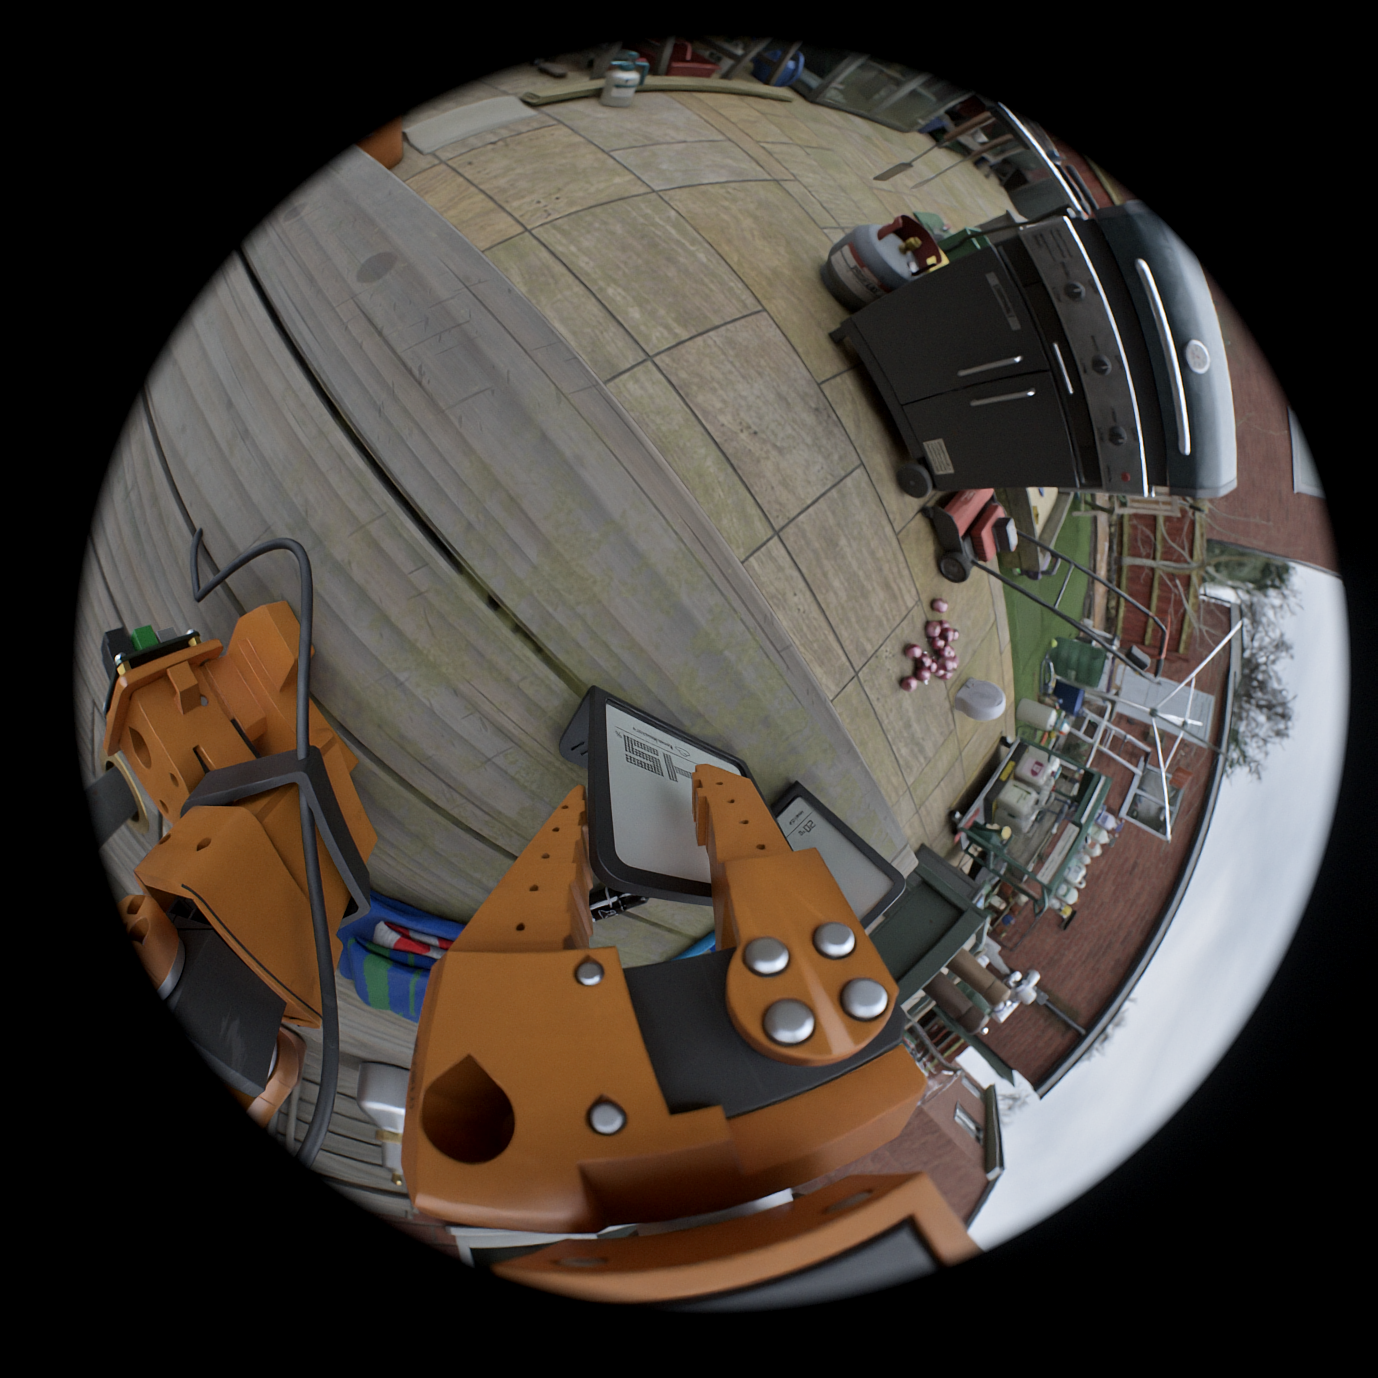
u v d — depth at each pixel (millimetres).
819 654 1150
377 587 100
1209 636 2130
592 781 93
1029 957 2211
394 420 83
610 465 125
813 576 1058
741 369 781
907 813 1756
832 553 1063
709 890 83
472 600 119
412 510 111
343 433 76
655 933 209
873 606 1195
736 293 690
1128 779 2521
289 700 80
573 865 65
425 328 73
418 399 84
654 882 74
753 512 924
